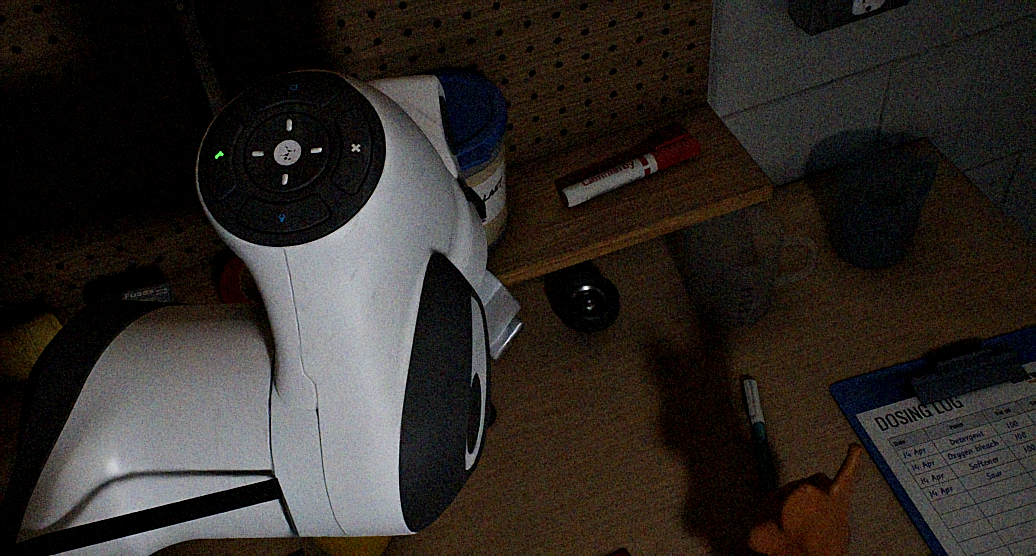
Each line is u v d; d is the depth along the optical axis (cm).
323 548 93.0
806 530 72.7
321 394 40.3
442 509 43.8
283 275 39.1
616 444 102.0
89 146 87.8
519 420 105.0
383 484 40.8
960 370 101.9
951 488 95.2
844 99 116.6
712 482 98.4
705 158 101.8
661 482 98.9
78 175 89.3
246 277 96.0
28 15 79.1
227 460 41.2
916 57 115.9
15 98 83.0
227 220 39.1
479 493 100.1
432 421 41.1
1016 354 102.5
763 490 97.3
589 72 99.5
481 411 46.1
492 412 105.0
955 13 113.4
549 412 105.2
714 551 94.0
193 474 41.6
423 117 54.3
